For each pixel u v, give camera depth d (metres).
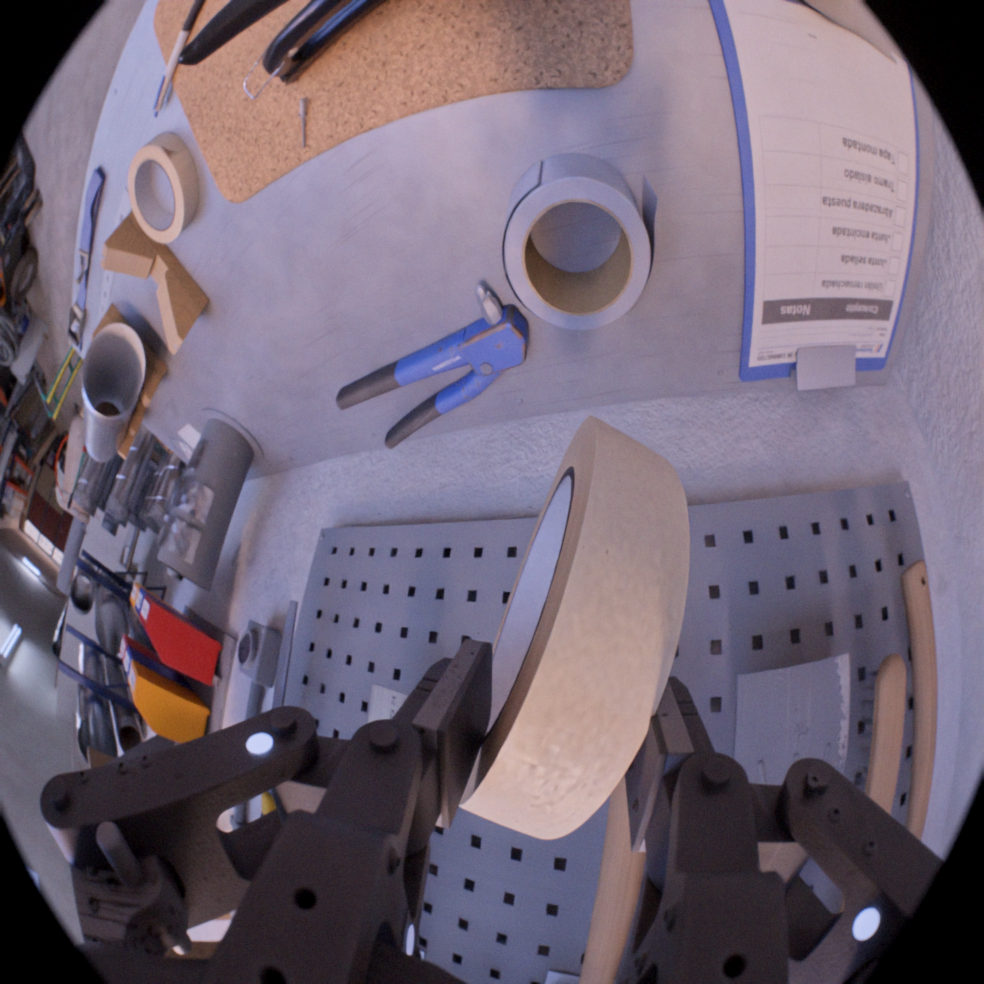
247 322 0.349
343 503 0.517
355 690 0.346
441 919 0.204
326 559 0.452
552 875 0.197
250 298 0.320
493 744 0.067
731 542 0.247
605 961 0.115
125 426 0.386
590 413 0.390
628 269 0.210
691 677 0.222
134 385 0.393
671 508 0.070
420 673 0.324
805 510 0.219
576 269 0.263
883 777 0.065
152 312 0.325
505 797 0.061
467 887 0.228
